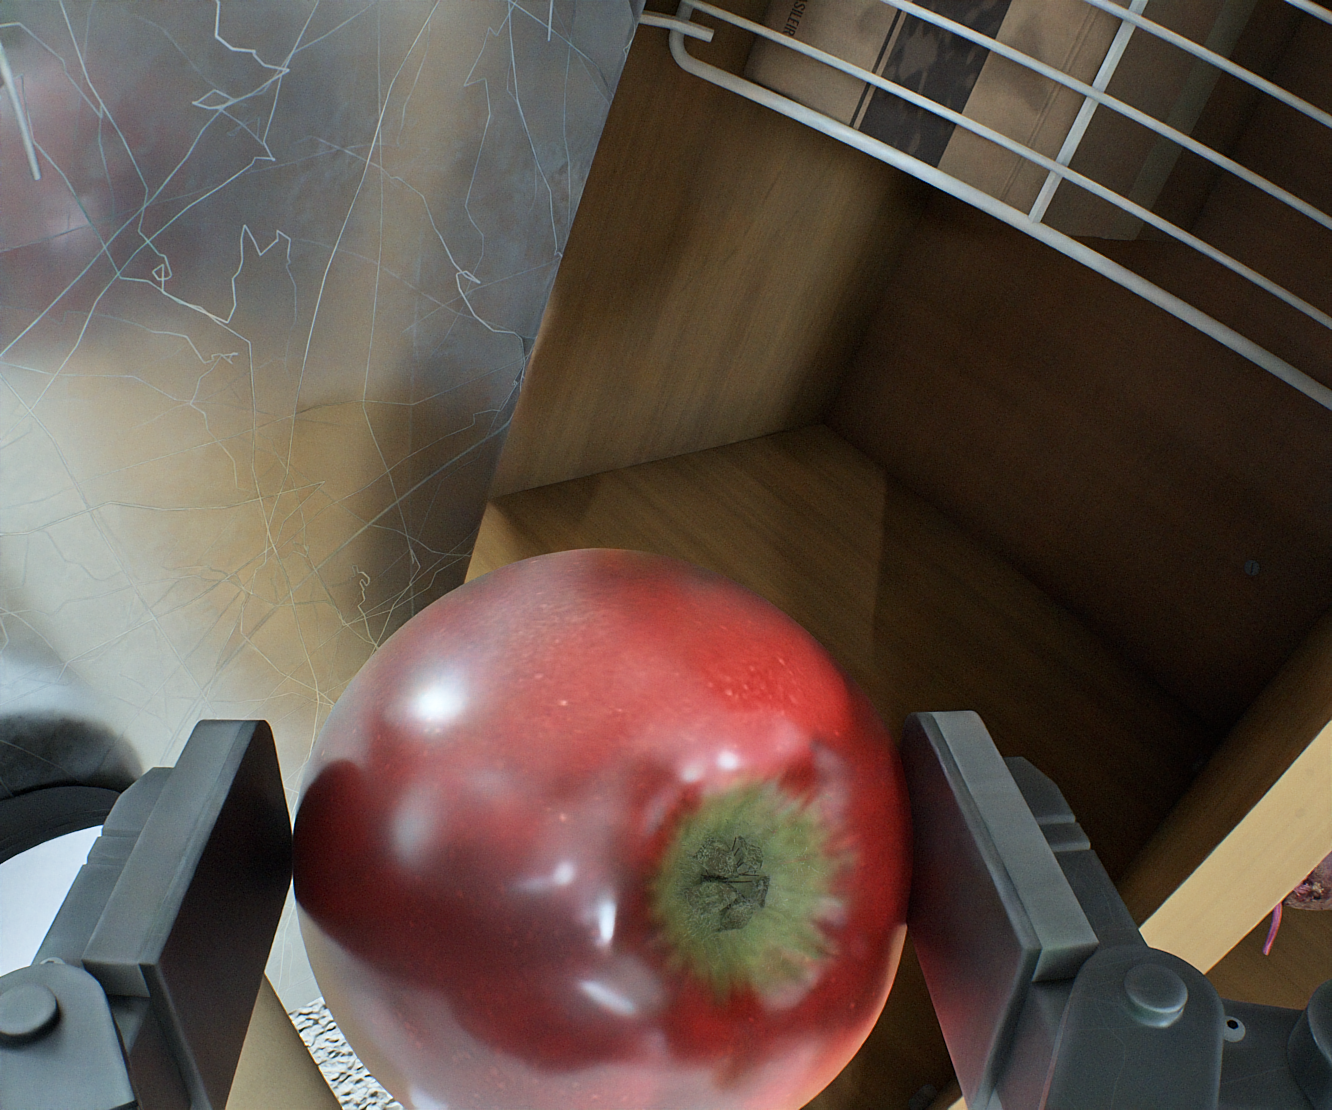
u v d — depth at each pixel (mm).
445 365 187
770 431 749
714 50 472
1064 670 637
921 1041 388
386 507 200
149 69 116
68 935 84
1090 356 646
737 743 100
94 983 73
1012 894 86
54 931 84
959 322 703
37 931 156
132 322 138
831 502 704
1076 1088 67
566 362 549
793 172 575
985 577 695
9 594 150
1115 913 89
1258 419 582
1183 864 247
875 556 667
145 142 122
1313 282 540
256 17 121
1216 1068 68
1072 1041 71
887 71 442
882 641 594
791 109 433
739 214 567
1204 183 544
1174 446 623
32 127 111
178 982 81
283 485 178
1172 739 618
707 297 597
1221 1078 73
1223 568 618
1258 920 209
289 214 145
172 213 132
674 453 679
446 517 215
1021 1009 84
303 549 191
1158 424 627
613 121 460
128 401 145
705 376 647
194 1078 84
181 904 83
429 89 147
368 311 167
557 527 577
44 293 125
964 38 414
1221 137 518
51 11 103
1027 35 395
